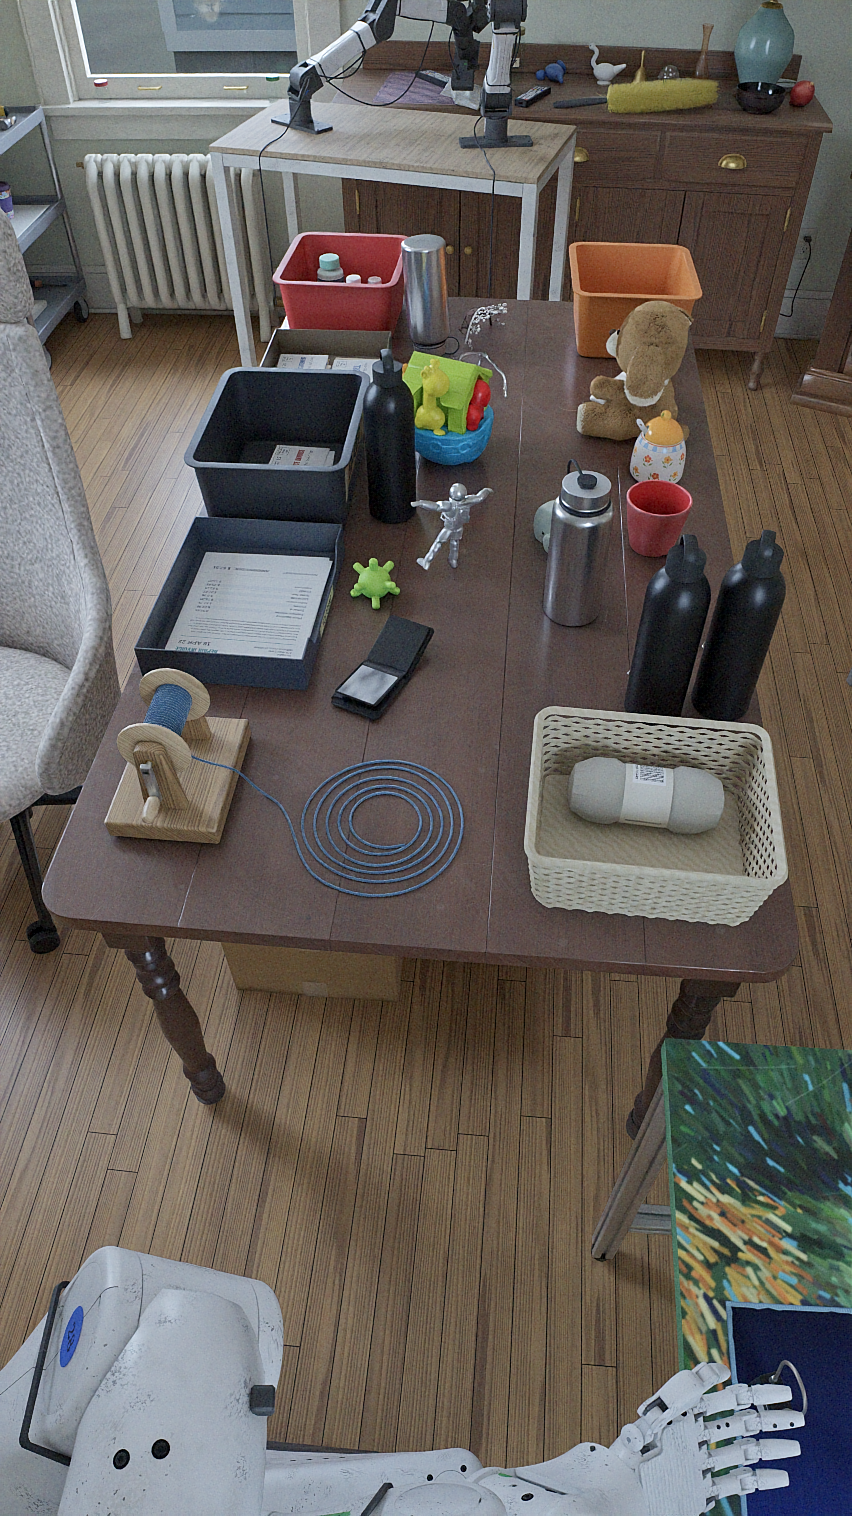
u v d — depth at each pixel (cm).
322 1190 171.8
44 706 189.4
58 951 203.5
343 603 159.3
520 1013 194.3
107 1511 41.1
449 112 293.7
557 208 289.1
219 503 166.1
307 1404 150.0
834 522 302.1
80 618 189.4
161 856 126.4
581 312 206.4
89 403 351.5
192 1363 45.9
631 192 307.9
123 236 355.4
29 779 179.9
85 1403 45.9
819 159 336.2
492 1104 182.1
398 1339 156.2
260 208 355.7
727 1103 103.3
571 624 154.6
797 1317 89.5
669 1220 147.8
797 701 250.8
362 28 263.1
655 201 309.3
